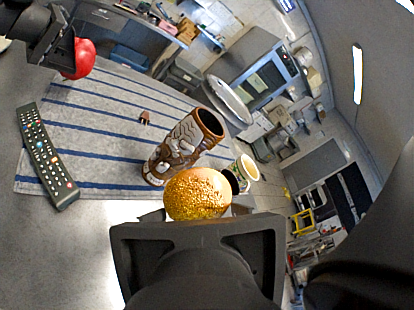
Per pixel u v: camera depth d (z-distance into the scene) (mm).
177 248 75
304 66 2241
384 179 2114
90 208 215
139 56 1683
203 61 2163
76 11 629
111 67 414
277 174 4329
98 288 154
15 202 118
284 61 1626
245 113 1528
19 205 123
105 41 1452
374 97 1352
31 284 80
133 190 288
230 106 1276
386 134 1455
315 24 1520
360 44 903
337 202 3349
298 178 4412
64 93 254
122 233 76
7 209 102
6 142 127
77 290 130
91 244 187
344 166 3366
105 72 379
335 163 3600
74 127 249
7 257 69
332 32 1290
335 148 3648
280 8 1352
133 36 1541
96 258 181
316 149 4107
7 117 133
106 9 759
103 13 781
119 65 448
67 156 218
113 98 360
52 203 170
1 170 109
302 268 2080
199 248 74
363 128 2417
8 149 129
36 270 100
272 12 1471
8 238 85
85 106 287
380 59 717
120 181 277
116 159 293
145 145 365
